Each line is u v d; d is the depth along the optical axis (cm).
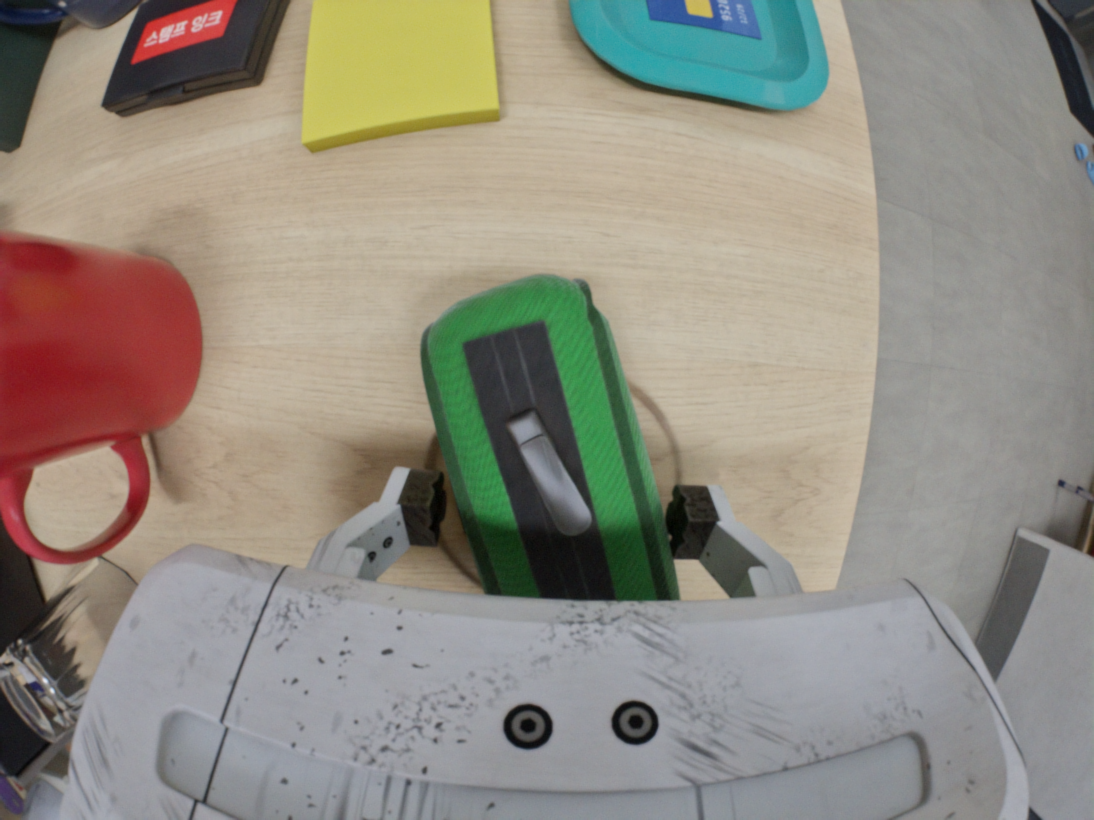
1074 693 60.2
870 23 81.9
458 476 11.0
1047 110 87.1
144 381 11.6
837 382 16.5
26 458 7.1
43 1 8.1
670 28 13.7
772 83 13.3
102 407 9.8
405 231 14.8
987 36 81.8
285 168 14.1
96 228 13.5
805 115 14.8
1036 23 79.1
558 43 14.0
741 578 10.6
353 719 5.7
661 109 14.6
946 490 104.0
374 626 7.3
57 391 7.7
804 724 5.7
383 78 12.9
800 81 13.3
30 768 9.2
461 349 10.2
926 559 107.2
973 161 89.6
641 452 11.6
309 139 13.1
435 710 6.1
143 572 16.0
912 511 103.7
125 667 5.2
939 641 6.4
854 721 5.5
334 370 15.3
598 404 10.5
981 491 105.8
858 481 17.3
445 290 15.2
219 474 15.6
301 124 13.9
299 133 13.9
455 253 15.0
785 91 13.3
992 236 93.5
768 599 8.1
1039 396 103.5
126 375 10.6
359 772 5.1
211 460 15.5
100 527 15.5
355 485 16.0
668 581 12.0
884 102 86.2
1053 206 93.4
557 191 14.9
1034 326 99.3
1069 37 78.9
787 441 16.7
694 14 13.5
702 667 6.8
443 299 15.2
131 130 13.0
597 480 10.7
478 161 14.6
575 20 12.7
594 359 10.4
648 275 15.5
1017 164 90.3
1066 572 81.7
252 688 5.8
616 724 6.0
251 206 14.2
